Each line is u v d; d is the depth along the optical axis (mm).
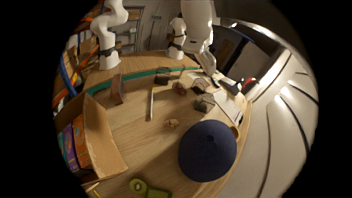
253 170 113
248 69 1736
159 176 170
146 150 213
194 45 186
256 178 77
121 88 271
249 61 1609
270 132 170
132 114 269
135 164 167
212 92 561
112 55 283
